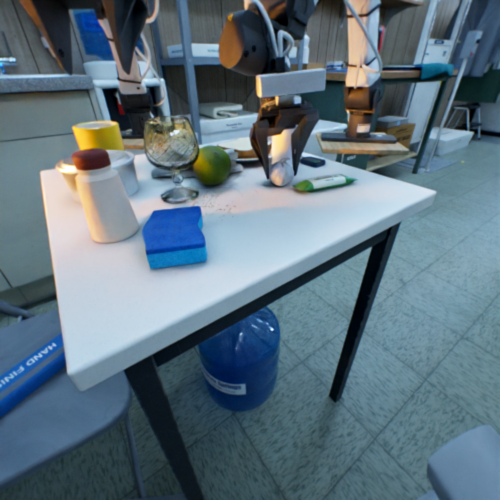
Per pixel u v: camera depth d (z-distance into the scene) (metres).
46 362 0.523
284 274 0.305
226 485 0.703
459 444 0.142
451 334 1.091
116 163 0.433
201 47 1.317
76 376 0.201
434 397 0.885
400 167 2.895
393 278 1.383
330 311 1.200
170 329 0.237
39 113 0.936
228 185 0.509
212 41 1.667
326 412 0.849
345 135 0.763
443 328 1.117
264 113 0.405
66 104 0.968
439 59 2.713
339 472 0.723
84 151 0.305
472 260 1.504
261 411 0.854
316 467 0.733
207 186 0.505
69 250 0.331
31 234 1.083
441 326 1.125
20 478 0.384
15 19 1.168
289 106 0.401
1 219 1.005
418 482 0.705
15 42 1.197
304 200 0.448
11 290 1.187
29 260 1.120
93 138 0.502
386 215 0.401
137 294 0.265
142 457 0.755
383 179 0.528
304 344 1.058
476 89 3.313
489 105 4.088
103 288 0.273
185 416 0.843
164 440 0.367
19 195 1.005
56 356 0.534
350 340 0.710
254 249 0.329
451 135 3.383
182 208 0.365
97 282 0.281
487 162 3.015
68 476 0.722
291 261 0.308
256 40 0.372
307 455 0.756
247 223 0.384
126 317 0.241
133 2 0.291
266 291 0.299
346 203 0.437
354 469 0.729
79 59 1.346
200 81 1.730
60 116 0.973
